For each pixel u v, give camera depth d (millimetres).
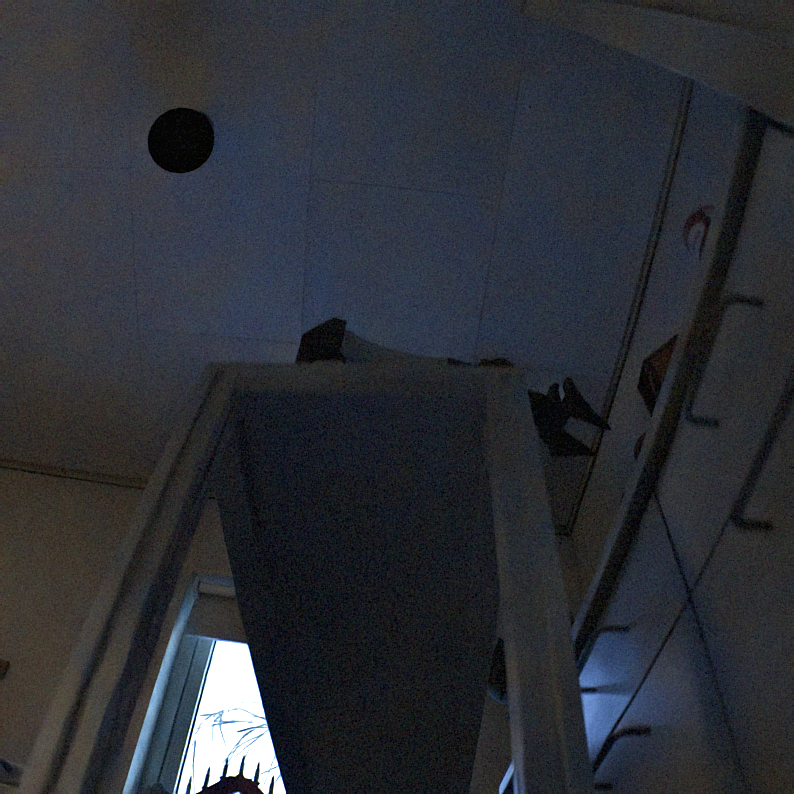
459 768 1097
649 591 764
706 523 647
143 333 2569
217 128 2158
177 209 2309
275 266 2412
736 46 468
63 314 2536
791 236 530
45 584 2409
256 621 907
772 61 413
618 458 2460
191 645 2442
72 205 2304
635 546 829
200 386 721
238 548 836
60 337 2590
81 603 2366
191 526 588
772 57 413
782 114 404
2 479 2841
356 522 855
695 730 587
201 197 2285
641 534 816
